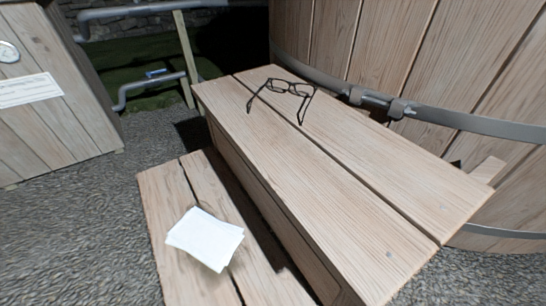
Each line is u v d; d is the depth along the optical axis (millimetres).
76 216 902
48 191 1001
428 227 315
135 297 684
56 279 726
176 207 636
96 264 760
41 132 938
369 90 552
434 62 442
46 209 929
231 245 540
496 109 437
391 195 357
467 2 372
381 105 552
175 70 2028
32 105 874
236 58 2238
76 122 986
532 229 610
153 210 630
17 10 725
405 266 276
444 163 409
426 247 294
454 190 363
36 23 762
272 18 825
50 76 855
